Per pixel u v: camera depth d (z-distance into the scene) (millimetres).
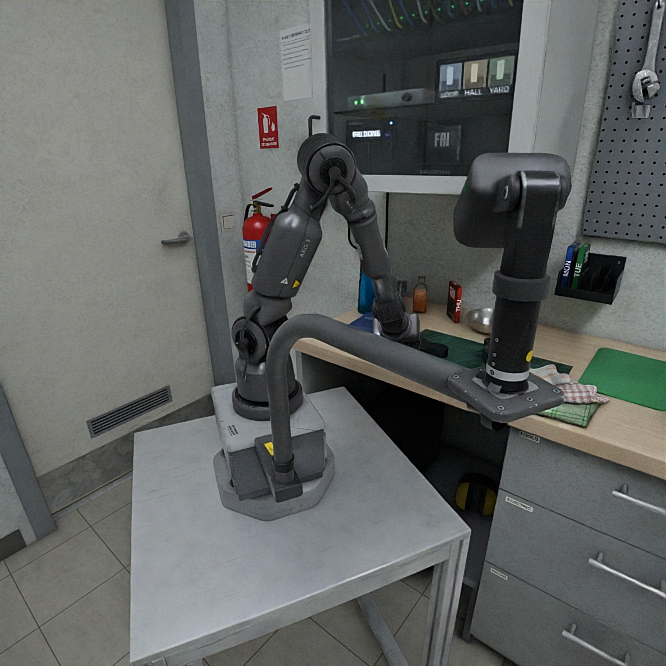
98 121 1525
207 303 2051
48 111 1394
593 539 851
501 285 260
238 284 2121
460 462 1574
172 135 1760
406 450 1342
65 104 1428
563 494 865
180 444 947
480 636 1154
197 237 1932
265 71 1682
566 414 810
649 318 1111
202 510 765
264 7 1585
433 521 733
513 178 238
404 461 883
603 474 799
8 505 1503
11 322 1460
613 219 1077
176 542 699
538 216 238
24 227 1424
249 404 728
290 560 665
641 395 896
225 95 1811
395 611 1344
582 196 1125
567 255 1093
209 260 1942
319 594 617
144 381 1932
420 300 1390
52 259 1518
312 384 1344
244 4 1641
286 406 540
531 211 238
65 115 1437
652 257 1065
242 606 594
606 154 1042
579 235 1160
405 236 1515
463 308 1449
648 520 768
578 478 834
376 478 838
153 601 600
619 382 950
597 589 879
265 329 681
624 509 792
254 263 654
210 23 1675
